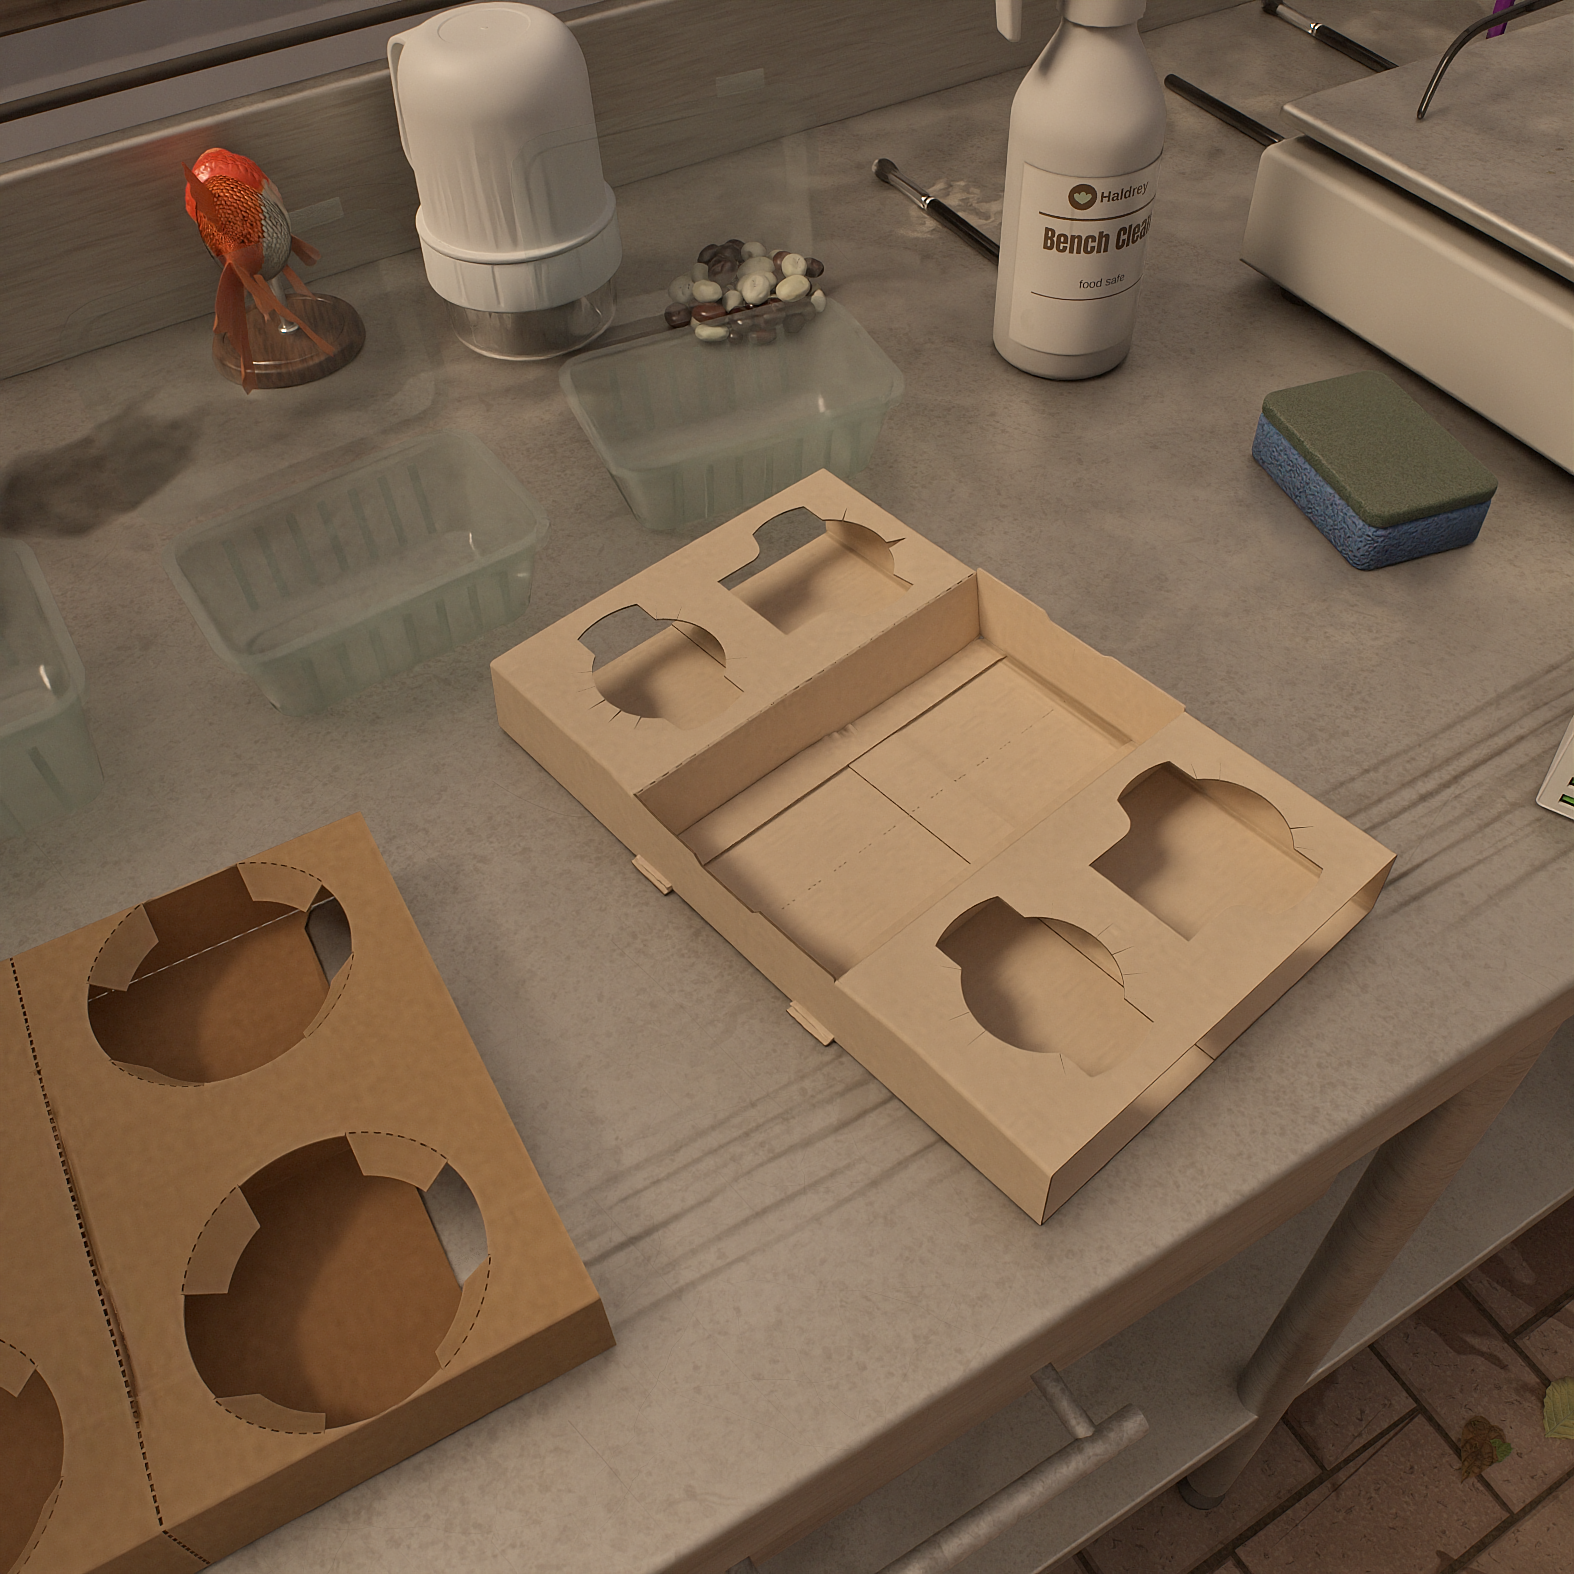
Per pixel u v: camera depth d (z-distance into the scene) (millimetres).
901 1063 451
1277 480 662
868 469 681
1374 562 620
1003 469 678
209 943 509
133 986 501
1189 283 780
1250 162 867
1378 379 663
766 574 632
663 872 521
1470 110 696
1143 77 624
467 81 636
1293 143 718
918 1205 443
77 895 530
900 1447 420
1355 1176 1144
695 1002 493
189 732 582
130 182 724
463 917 519
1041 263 676
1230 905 511
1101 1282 426
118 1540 352
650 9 805
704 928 513
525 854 537
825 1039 480
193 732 582
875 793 549
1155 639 601
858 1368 412
